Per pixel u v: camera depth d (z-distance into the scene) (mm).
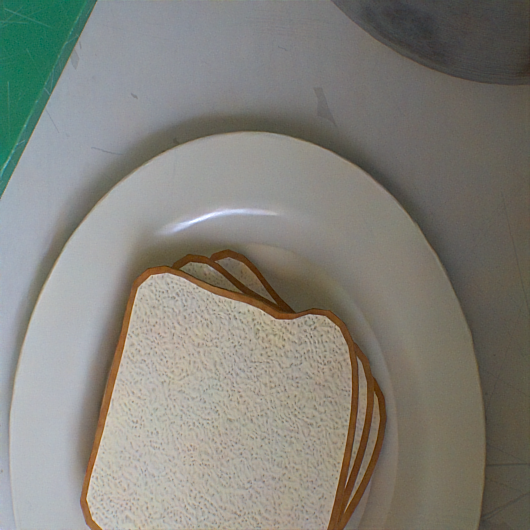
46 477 501
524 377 528
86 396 514
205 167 529
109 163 549
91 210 523
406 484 507
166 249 527
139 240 523
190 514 473
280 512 473
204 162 529
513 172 548
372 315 524
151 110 555
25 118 540
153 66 559
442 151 550
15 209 545
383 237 522
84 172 548
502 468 520
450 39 521
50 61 546
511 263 539
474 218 543
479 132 552
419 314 515
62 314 515
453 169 548
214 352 486
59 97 556
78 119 554
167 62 560
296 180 528
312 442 478
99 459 478
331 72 558
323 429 480
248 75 558
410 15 518
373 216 524
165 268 494
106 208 524
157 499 474
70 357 512
